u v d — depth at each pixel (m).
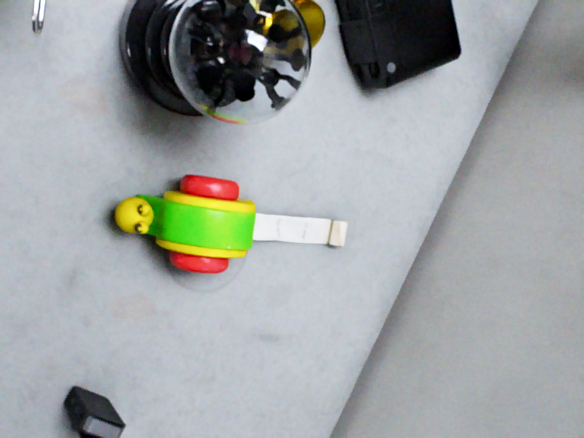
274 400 0.539
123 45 0.425
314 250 0.537
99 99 0.435
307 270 0.537
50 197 0.429
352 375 0.576
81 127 0.432
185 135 0.469
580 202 0.501
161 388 0.487
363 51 0.502
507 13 0.606
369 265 0.568
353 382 0.577
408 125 0.567
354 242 0.556
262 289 0.518
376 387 0.575
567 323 0.464
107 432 0.418
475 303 0.534
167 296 0.479
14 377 0.434
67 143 0.429
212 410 0.511
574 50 0.576
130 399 0.476
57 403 0.450
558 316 0.471
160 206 0.435
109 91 0.438
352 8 0.497
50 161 0.426
